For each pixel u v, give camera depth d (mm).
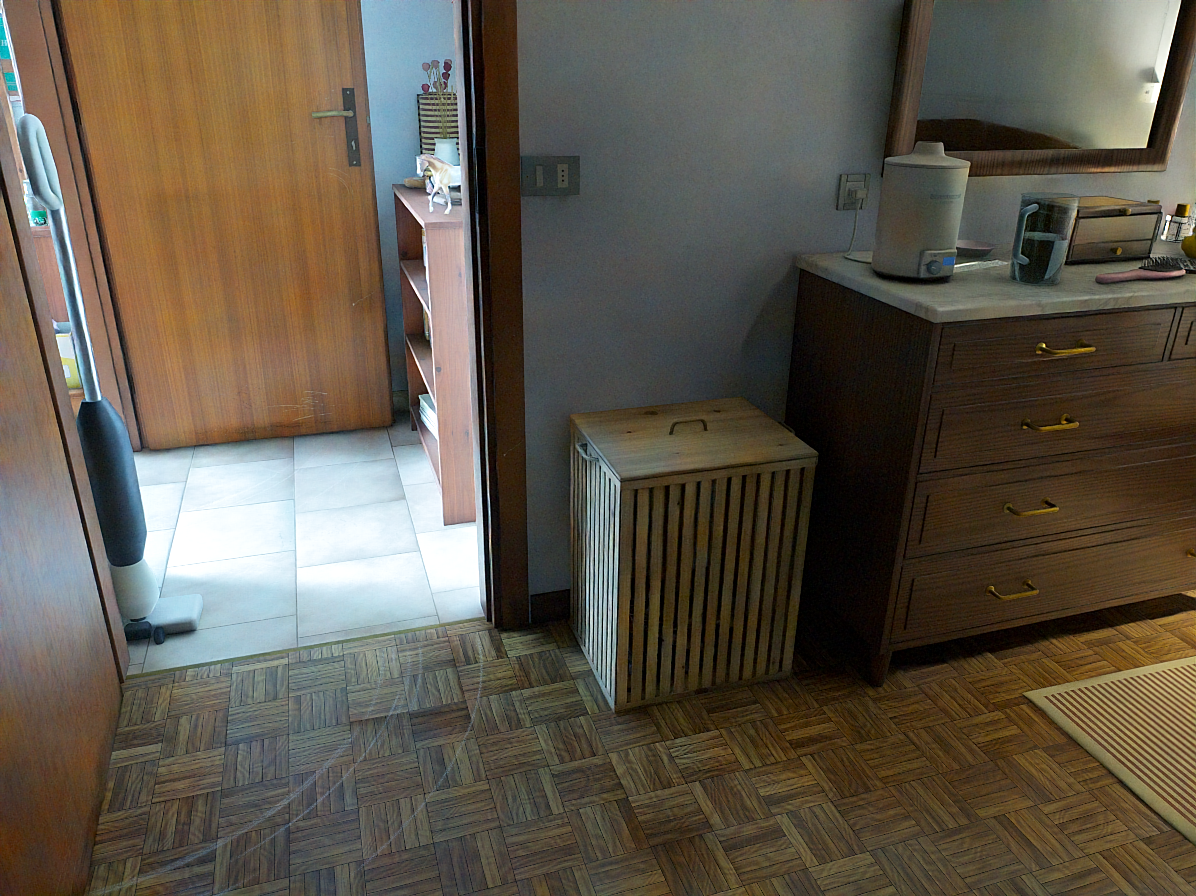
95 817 1568
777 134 1899
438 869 1511
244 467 2984
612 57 1736
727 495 2167
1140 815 1639
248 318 3016
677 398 2068
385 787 1679
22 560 1352
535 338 1906
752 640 1918
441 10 3011
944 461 1731
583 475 1907
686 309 1989
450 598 2272
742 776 1717
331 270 3039
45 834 1297
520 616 2146
